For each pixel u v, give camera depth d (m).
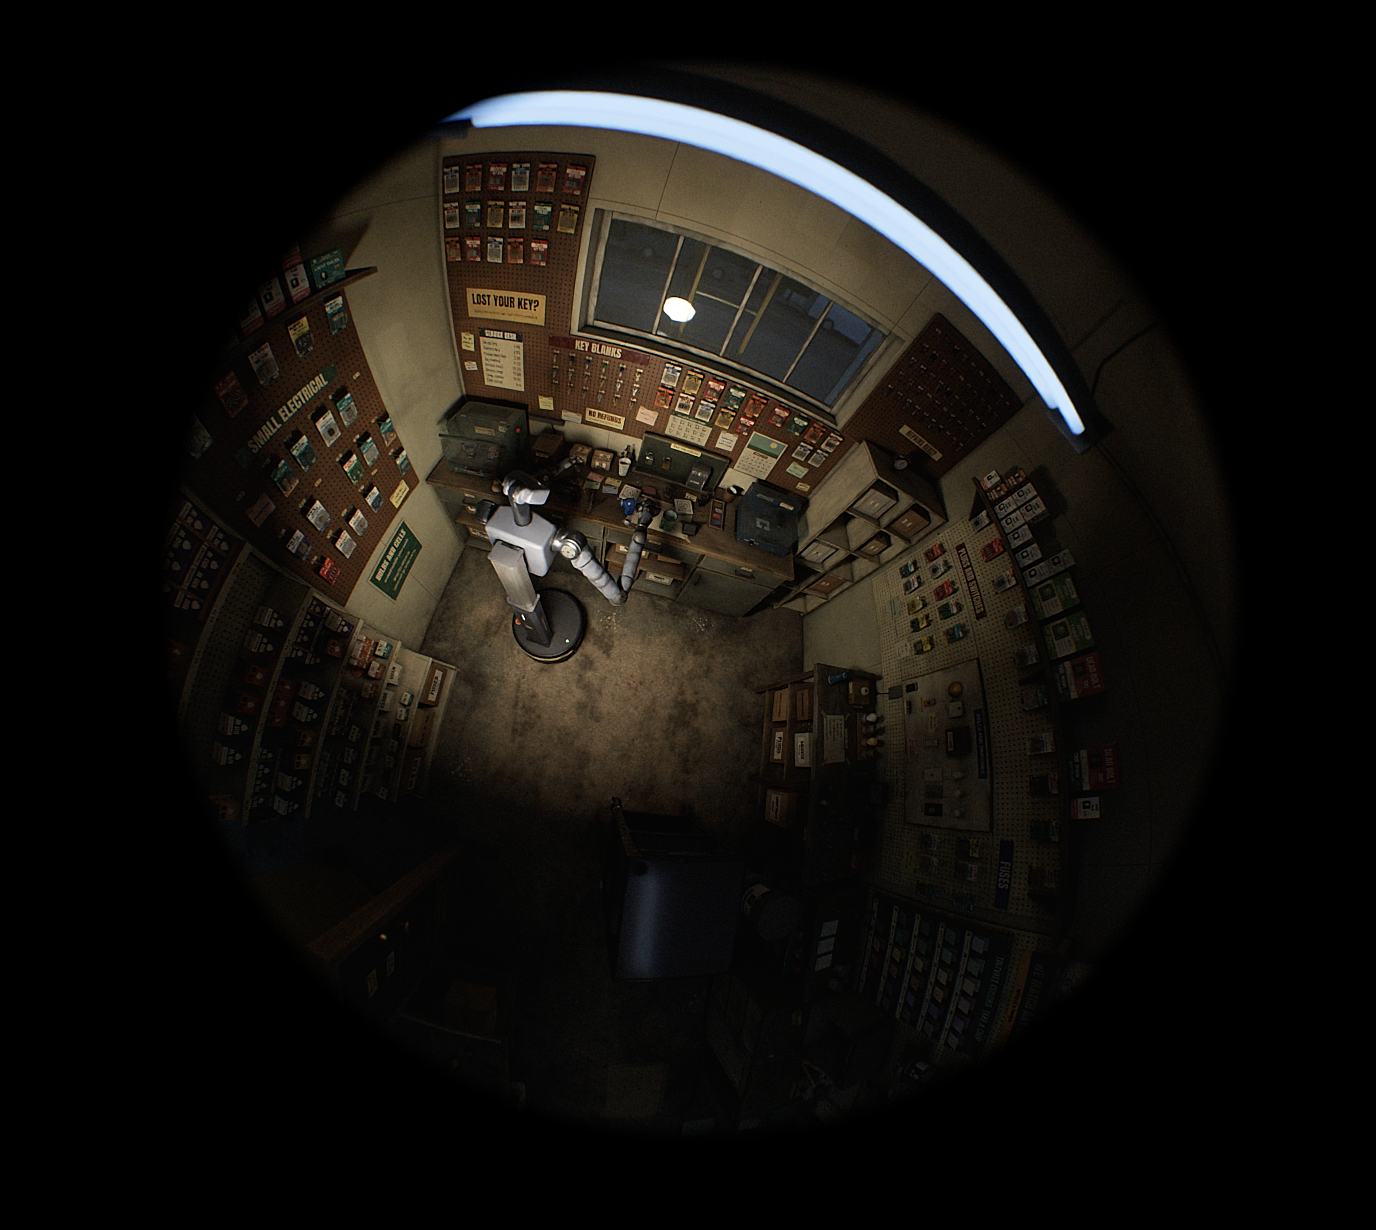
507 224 0.665
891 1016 0.667
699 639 2.696
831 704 1.820
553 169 0.481
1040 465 1.020
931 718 1.444
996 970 0.452
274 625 0.493
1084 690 0.613
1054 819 0.635
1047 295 0.286
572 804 1.836
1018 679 1.026
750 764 2.381
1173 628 0.384
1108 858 0.356
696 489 2.114
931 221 0.149
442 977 0.763
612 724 2.177
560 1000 1.070
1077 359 0.395
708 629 2.763
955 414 1.303
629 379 1.492
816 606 2.931
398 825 1.280
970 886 0.822
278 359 0.306
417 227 0.484
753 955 1.451
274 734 0.550
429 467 1.483
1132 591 0.568
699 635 2.711
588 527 1.849
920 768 1.394
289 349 0.328
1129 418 0.321
